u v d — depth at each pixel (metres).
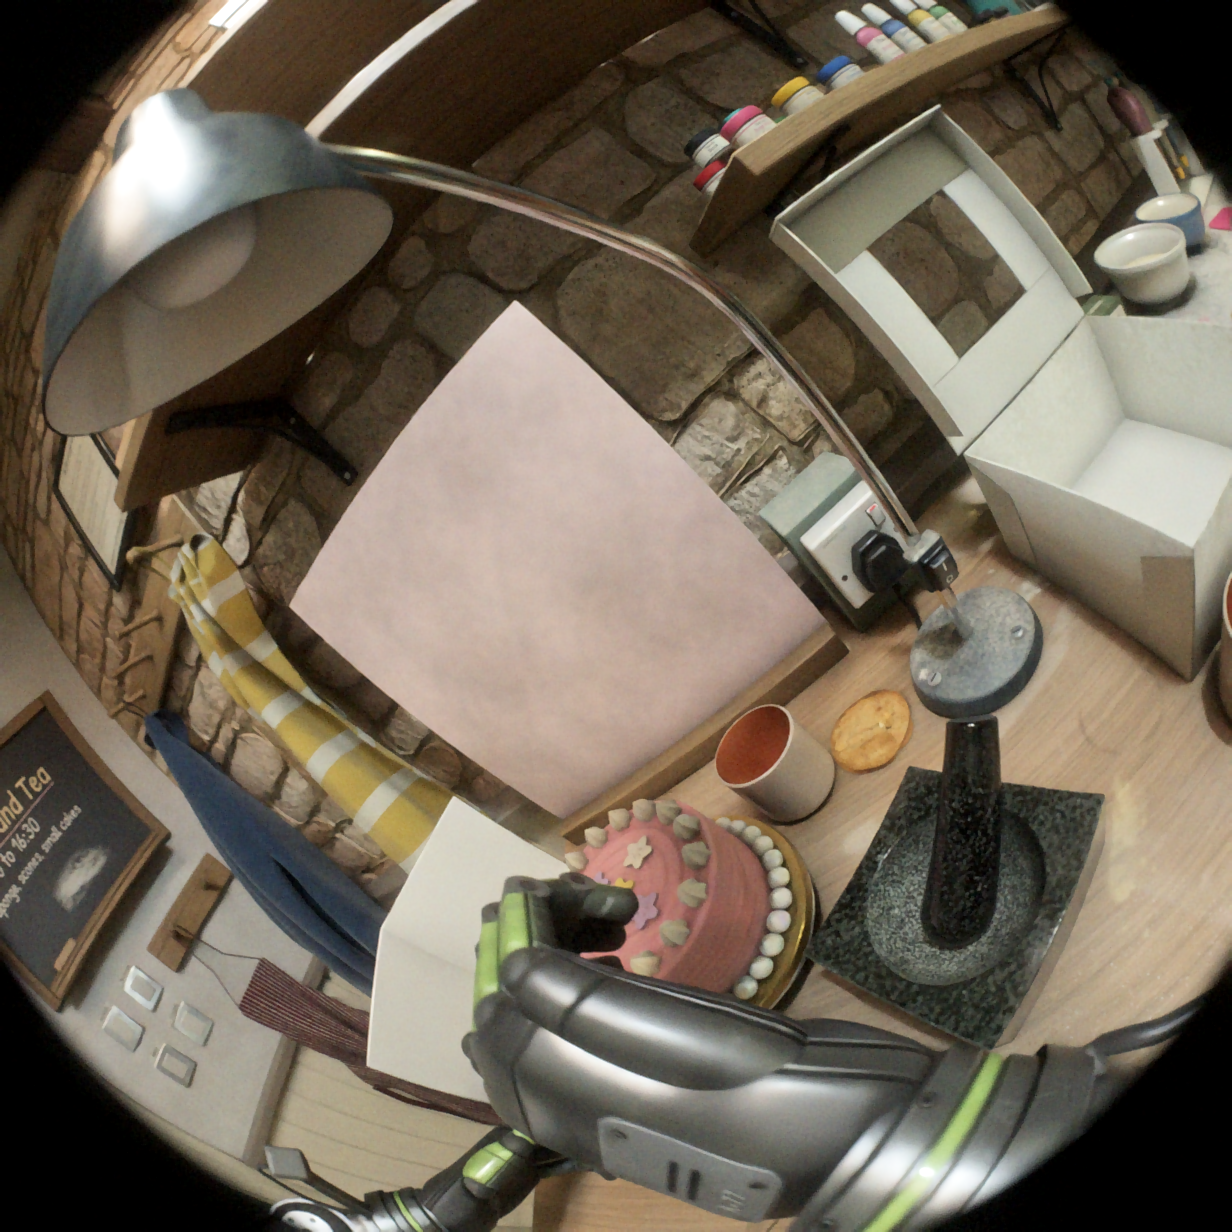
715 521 0.447
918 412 0.555
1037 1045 0.091
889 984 0.152
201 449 0.422
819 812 0.356
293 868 0.675
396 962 0.278
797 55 0.342
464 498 0.439
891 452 0.569
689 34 0.348
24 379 0.445
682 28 0.344
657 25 0.324
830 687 0.455
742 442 0.576
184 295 0.091
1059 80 0.245
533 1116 0.062
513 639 0.493
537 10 0.219
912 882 0.207
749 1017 0.064
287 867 0.670
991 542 0.389
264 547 0.620
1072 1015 0.089
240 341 0.148
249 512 0.595
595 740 0.541
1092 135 0.290
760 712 0.402
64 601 0.659
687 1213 0.107
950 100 0.347
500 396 0.405
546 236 0.479
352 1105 0.515
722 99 0.397
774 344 0.248
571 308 0.514
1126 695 0.189
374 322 0.507
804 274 0.491
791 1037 0.058
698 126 0.416
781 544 0.620
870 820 0.311
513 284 0.502
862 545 0.386
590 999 0.072
